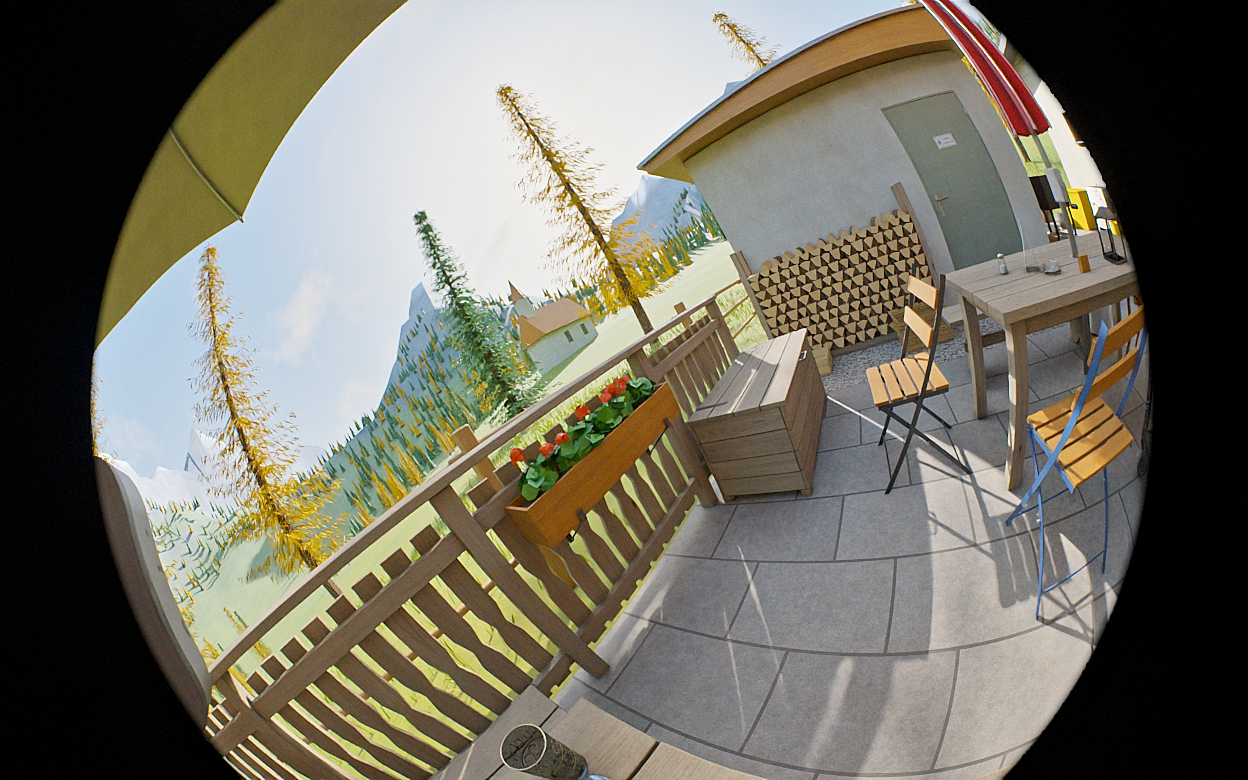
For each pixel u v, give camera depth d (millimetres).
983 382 927
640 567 1362
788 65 1510
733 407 1526
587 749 250
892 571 811
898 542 891
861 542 1017
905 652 529
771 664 796
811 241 2573
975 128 838
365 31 215
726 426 1553
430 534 854
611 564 1306
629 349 1551
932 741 209
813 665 704
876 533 1001
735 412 1474
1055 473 426
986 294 592
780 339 2148
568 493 990
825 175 2151
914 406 1454
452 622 812
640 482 1530
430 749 553
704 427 1634
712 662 921
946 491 889
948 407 1234
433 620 773
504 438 1028
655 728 745
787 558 1191
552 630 984
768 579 1149
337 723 386
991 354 1212
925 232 1821
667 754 216
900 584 745
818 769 366
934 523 828
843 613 808
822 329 2641
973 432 976
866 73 1264
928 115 1141
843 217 2267
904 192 1606
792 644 823
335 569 569
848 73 1367
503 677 853
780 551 1249
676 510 1610
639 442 1258
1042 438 347
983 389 937
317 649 457
